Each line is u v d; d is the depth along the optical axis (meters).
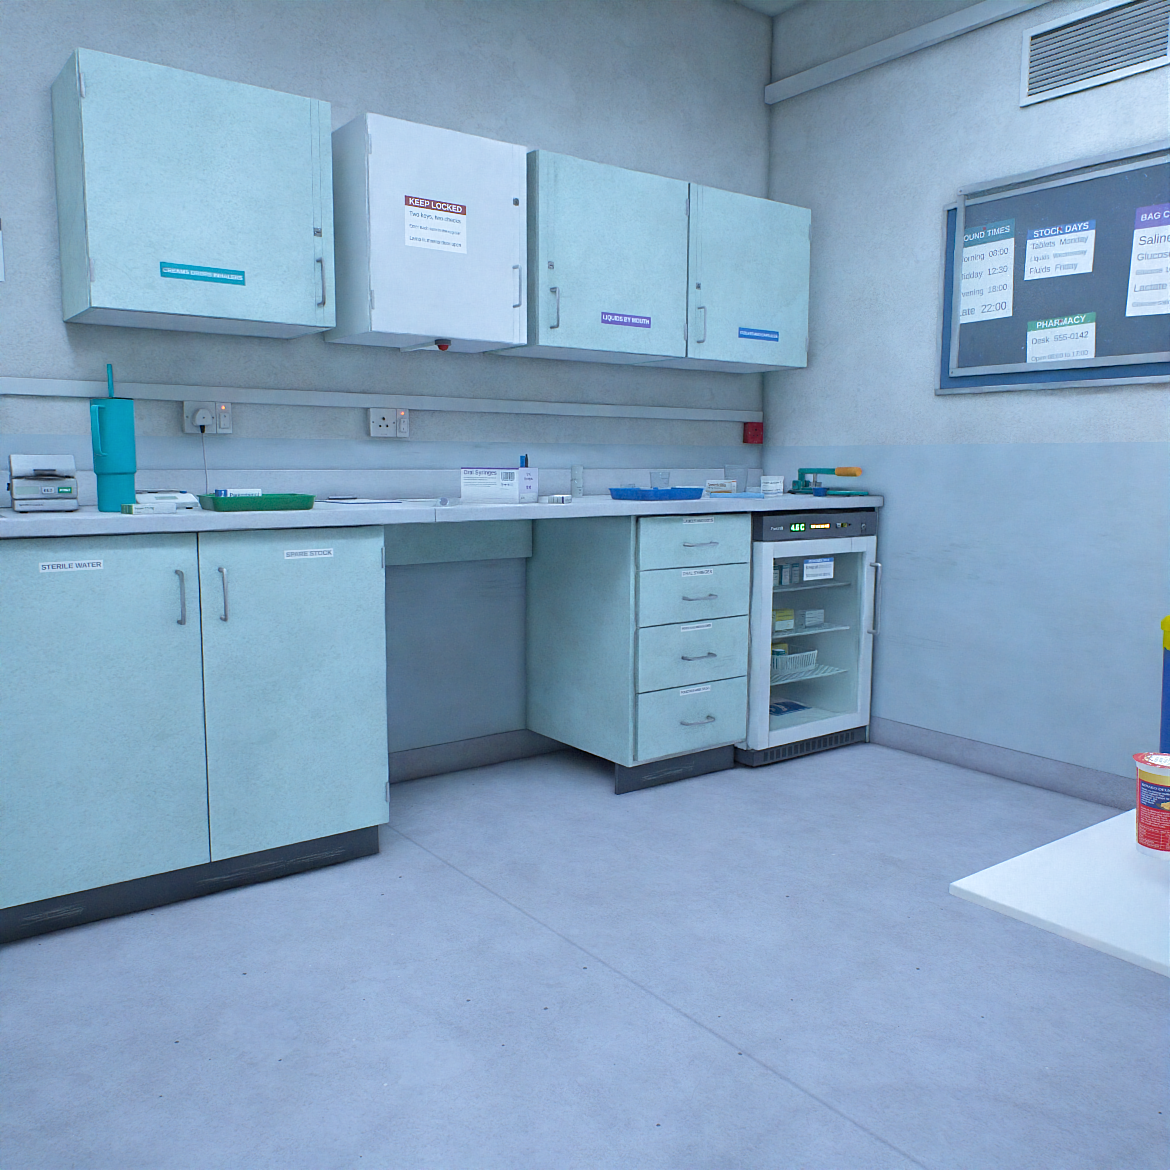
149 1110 1.621
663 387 3.773
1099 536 3.049
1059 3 3.036
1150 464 2.919
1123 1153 1.530
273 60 2.825
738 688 3.332
